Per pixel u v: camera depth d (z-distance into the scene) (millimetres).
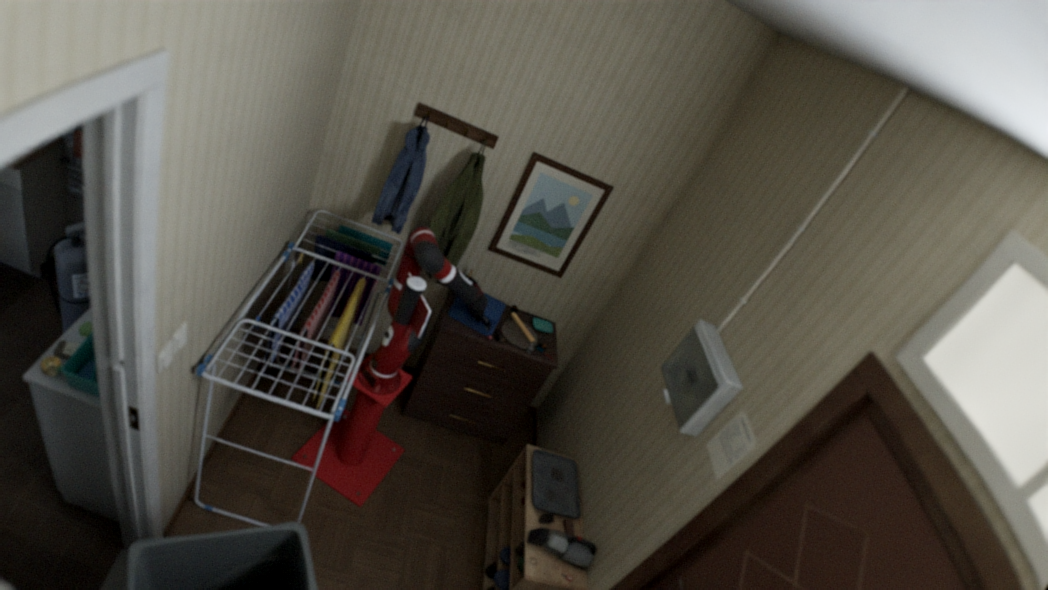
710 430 1813
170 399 1706
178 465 2022
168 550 1390
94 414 1639
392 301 2407
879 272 1354
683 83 2401
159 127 1040
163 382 1594
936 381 1064
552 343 3024
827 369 1417
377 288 3093
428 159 2638
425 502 2790
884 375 1218
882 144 1484
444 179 2697
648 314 2570
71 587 1752
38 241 2643
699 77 2383
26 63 620
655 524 1909
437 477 2944
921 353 1126
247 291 2223
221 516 2274
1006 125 962
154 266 1247
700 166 2598
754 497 1516
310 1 1653
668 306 2411
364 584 2321
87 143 995
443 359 2877
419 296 2178
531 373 2923
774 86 2179
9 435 2052
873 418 1255
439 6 2238
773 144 2050
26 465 2004
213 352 1907
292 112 1938
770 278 1795
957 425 982
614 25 2268
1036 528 745
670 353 2250
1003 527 832
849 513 1209
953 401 1009
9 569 1645
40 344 2463
